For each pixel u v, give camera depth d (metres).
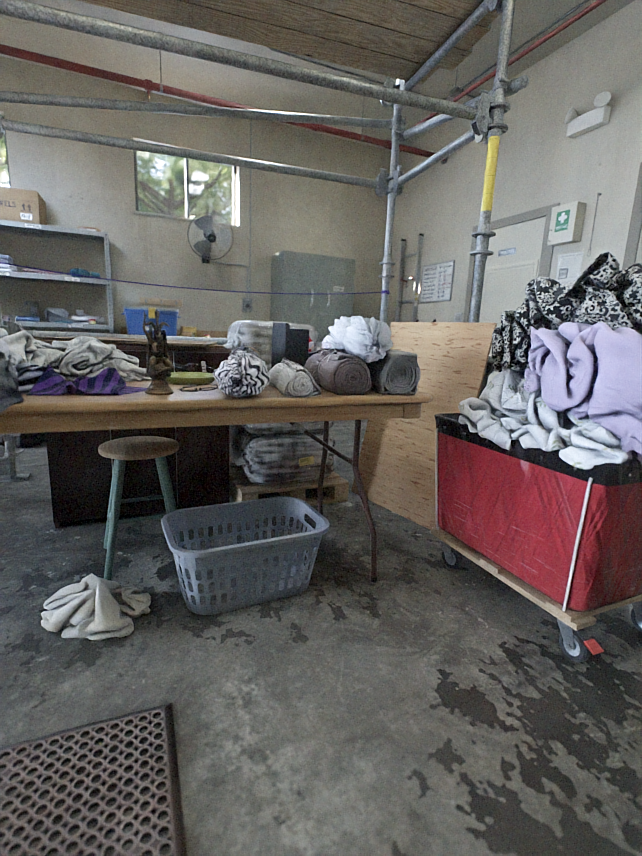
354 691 1.242
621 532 1.308
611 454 1.214
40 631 1.427
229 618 1.533
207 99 3.865
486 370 3.076
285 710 1.169
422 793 0.972
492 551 1.643
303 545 1.615
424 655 1.396
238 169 5.074
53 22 1.544
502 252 4.247
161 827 0.874
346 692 1.237
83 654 1.336
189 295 5.122
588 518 1.274
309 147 5.310
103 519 2.268
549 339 1.384
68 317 4.694
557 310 1.467
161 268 4.948
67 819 0.880
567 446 1.354
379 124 3.054
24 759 0.996
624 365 1.191
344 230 5.697
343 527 2.300
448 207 4.902
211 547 2.027
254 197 5.181
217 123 4.869
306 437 2.524
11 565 1.804
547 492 1.384
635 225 3.133
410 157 5.487
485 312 4.484
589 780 1.017
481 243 2.214
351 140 5.484
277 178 5.239
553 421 1.387
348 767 1.023
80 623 1.396
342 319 1.651
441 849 0.866
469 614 1.615
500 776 1.017
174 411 1.271
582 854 0.869
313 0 2.217
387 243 3.190
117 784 0.952
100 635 1.396
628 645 1.485
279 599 1.655
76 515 2.167
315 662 1.345
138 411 1.232
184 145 4.788
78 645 1.372
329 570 1.874
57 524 2.149
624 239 3.218
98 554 1.921
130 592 1.516
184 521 1.749
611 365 1.209
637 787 1.006
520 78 2.022
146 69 4.165
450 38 2.408
